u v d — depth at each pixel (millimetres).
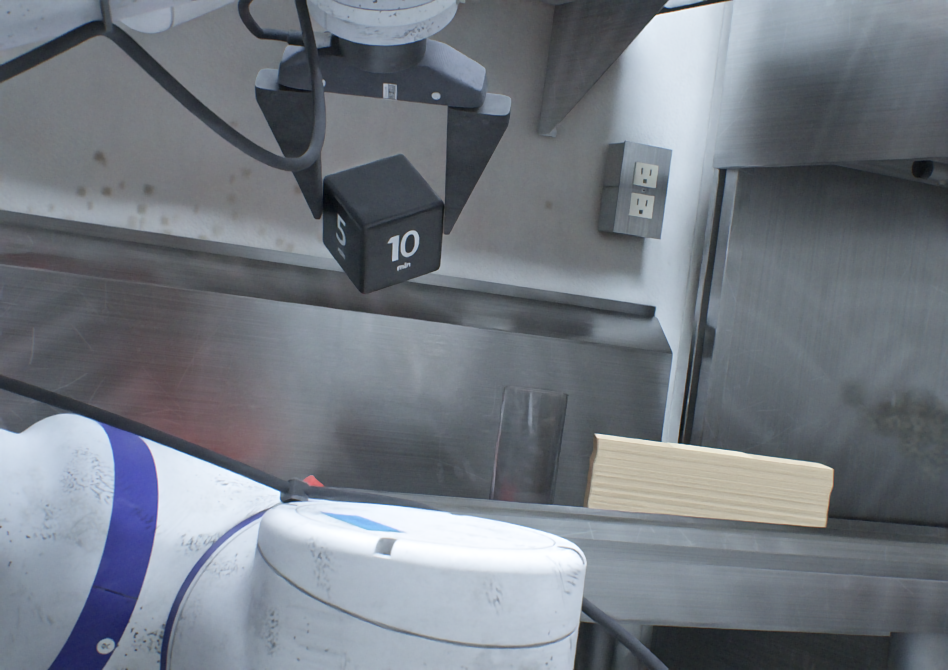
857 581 1498
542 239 2140
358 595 750
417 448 2013
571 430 2106
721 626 1575
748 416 2204
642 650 859
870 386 2291
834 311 2257
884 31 1881
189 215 1934
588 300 2169
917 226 2312
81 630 855
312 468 1955
